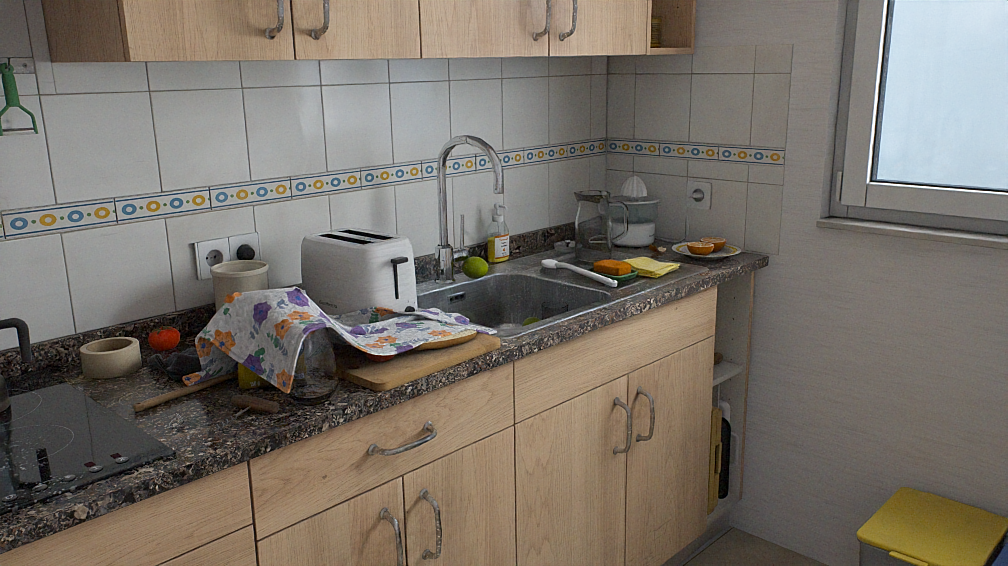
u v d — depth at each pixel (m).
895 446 2.327
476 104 2.348
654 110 2.642
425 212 2.278
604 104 2.753
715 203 2.556
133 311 1.756
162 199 1.760
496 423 1.747
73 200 1.639
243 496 1.341
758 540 2.666
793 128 2.352
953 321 2.163
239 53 1.484
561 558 1.989
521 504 1.849
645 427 2.162
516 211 2.535
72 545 1.163
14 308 1.597
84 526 1.170
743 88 2.425
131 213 1.720
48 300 1.636
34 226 1.597
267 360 1.442
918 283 2.203
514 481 1.827
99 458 1.252
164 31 1.387
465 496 1.715
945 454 2.240
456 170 2.333
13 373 1.602
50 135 1.593
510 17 1.937
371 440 1.512
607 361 1.995
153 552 1.248
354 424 1.478
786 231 2.423
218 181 1.842
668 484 2.291
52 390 1.516
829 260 2.353
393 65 2.125
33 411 1.426
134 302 1.754
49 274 1.630
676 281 2.191
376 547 1.562
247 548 1.363
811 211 2.361
